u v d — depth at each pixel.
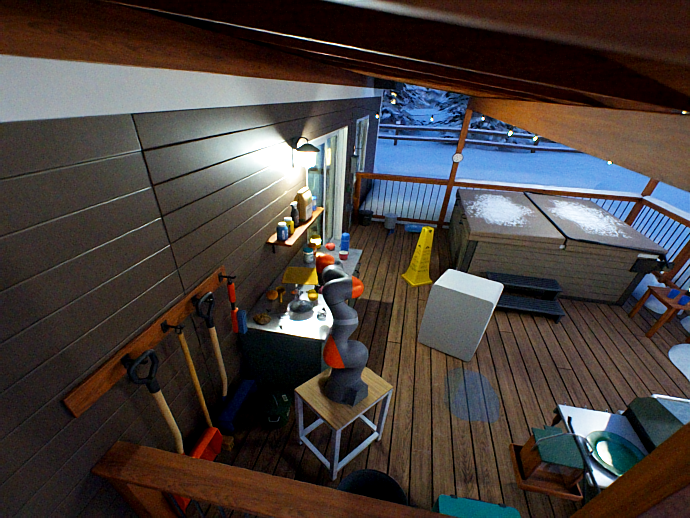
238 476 1.249
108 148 1.081
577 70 0.787
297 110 2.635
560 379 3.012
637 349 3.427
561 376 3.046
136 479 1.224
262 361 2.439
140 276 1.318
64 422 1.102
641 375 3.102
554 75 0.801
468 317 2.891
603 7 0.292
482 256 4.103
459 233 4.792
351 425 2.507
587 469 0.987
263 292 2.616
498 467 2.272
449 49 0.811
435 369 3.054
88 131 1.006
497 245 3.981
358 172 5.924
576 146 1.335
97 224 1.092
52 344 1.015
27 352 0.947
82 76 0.959
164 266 1.445
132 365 1.232
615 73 0.777
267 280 2.655
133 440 1.449
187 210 1.527
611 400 2.826
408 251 5.290
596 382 3.000
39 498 1.063
